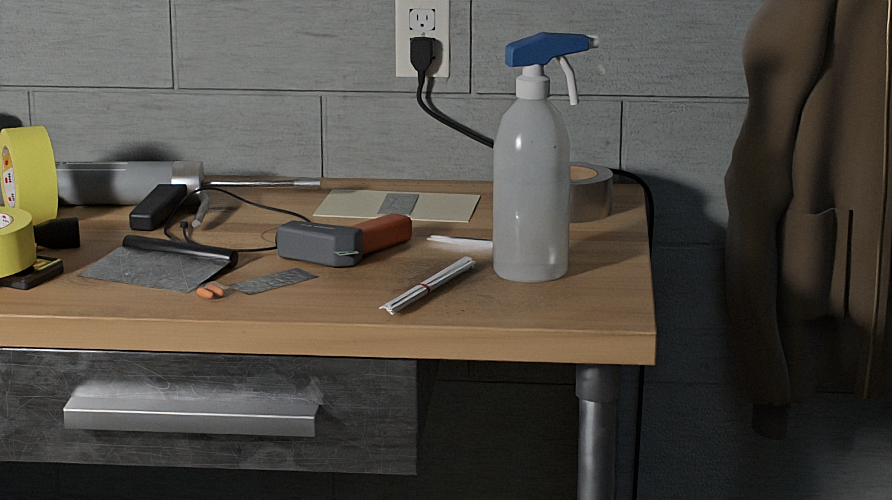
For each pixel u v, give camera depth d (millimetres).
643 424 2644
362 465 2061
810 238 2404
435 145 2554
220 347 2024
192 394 2056
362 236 2200
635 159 2534
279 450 2065
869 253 2414
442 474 2694
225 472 2725
